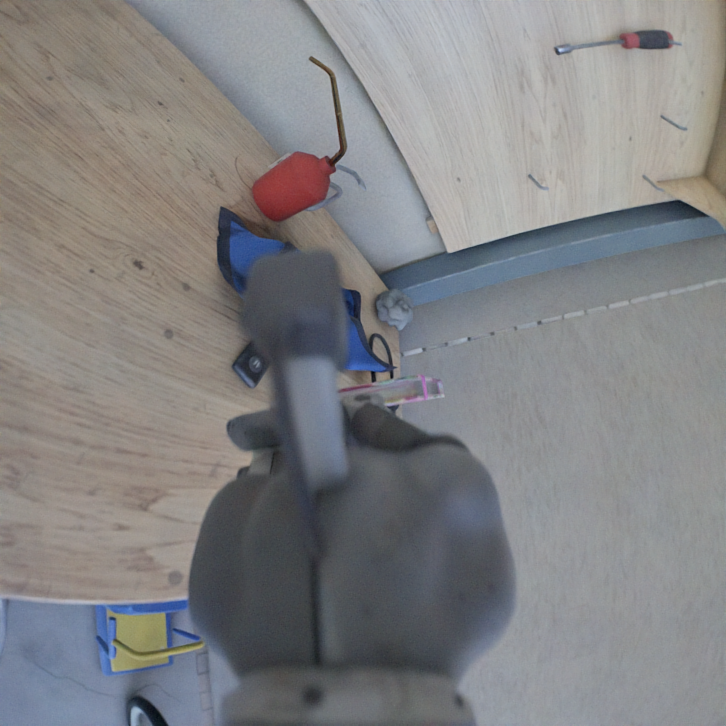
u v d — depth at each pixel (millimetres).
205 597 57
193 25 206
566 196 459
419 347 780
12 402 87
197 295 225
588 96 265
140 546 135
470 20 207
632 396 458
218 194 258
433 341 765
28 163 85
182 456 185
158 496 159
